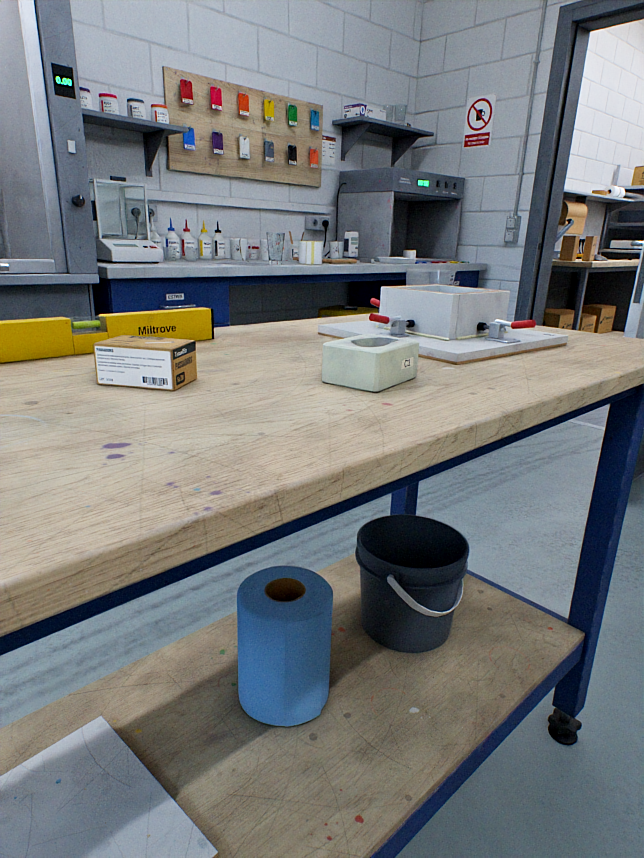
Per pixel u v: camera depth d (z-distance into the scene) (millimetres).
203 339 903
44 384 615
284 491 385
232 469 409
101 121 2401
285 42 3009
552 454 2943
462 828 1059
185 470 405
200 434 479
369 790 808
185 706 938
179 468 408
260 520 376
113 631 1538
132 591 387
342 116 3382
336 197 3505
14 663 1419
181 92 2647
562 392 658
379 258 3148
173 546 334
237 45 2834
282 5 2946
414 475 587
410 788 813
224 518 355
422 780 825
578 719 1308
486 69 3382
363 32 3336
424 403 593
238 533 366
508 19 3240
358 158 3548
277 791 802
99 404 552
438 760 857
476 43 3396
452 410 571
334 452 448
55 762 825
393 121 3671
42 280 1784
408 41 3589
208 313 898
